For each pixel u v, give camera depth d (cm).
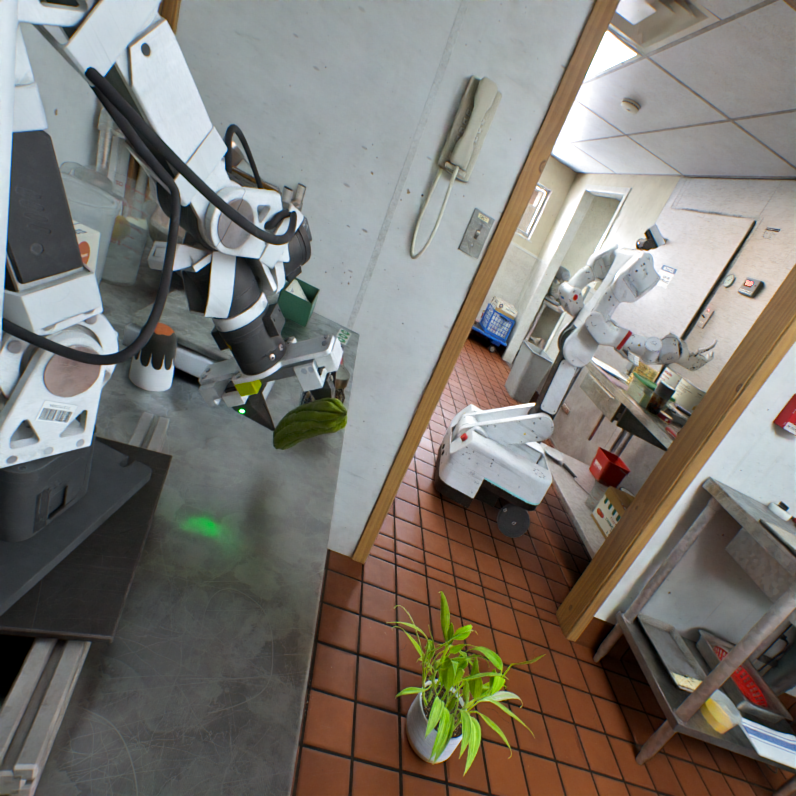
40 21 21.8
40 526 34.8
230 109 125.9
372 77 124.3
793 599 140.9
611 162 452.2
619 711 190.3
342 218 138.1
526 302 609.9
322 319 119.7
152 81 27.5
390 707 144.1
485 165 133.9
